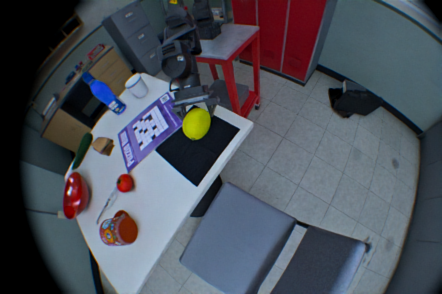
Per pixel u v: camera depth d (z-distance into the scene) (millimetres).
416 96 883
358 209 951
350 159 1102
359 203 967
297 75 1313
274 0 746
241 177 1104
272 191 1054
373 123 1221
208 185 356
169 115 428
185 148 386
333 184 1040
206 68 1621
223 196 590
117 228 240
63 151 1094
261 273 471
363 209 946
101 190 353
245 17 998
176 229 311
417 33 482
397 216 881
